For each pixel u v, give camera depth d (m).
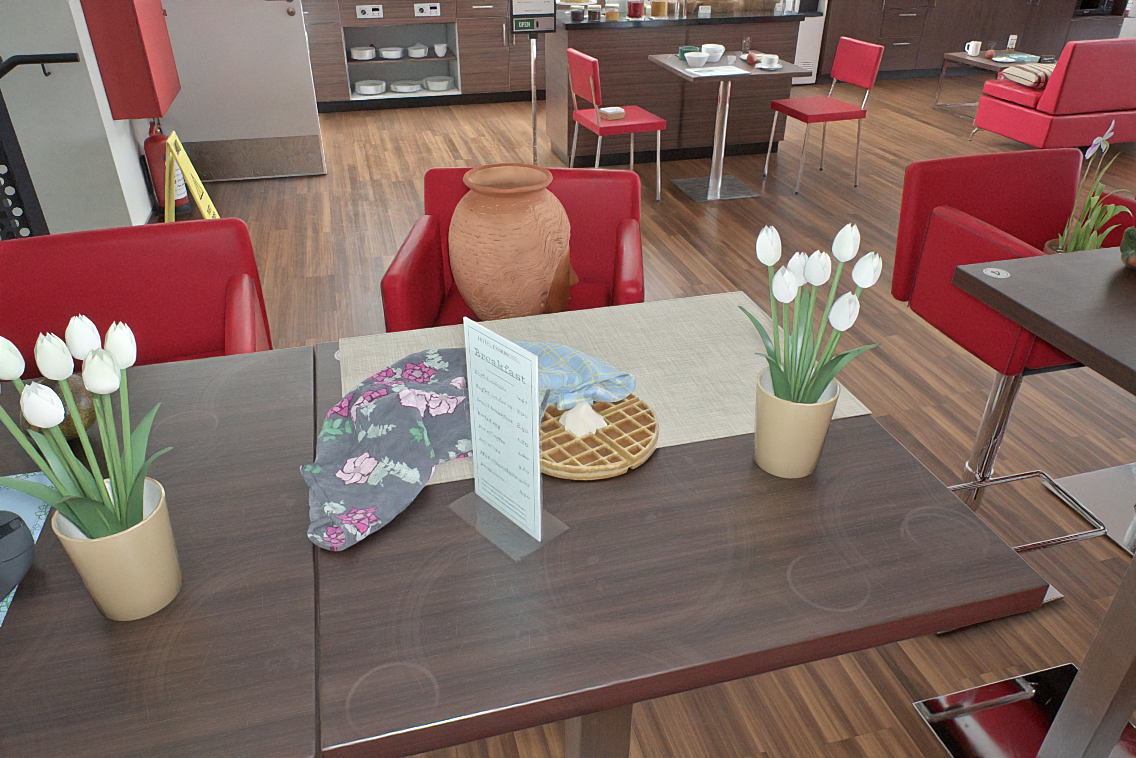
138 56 3.866
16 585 0.733
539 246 1.444
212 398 1.016
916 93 7.380
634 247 1.525
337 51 6.445
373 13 6.372
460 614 0.714
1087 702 1.587
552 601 0.728
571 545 0.789
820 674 1.927
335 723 0.621
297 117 5.047
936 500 0.848
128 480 0.683
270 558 0.774
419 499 0.849
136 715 0.627
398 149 5.781
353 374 1.064
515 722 0.644
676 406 0.999
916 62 7.805
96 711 0.630
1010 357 1.611
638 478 0.879
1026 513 2.424
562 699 0.645
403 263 1.463
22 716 0.626
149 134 4.244
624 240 1.558
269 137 5.067
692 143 5.490
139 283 1.457
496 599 0.729
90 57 3.747
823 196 4.912
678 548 0.786
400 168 5.390
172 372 1.070
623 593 0.736
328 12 6.292
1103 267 1.370
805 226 4.476
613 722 1.152
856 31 7.490
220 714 0.628
